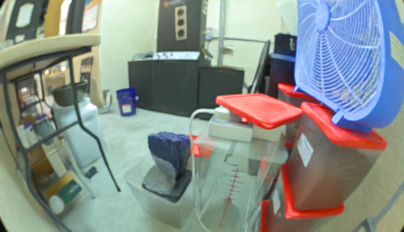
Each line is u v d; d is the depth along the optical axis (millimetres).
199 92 1717
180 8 1458
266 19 2023
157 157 569
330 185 201
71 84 396
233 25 2252
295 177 318
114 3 1478
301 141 324
